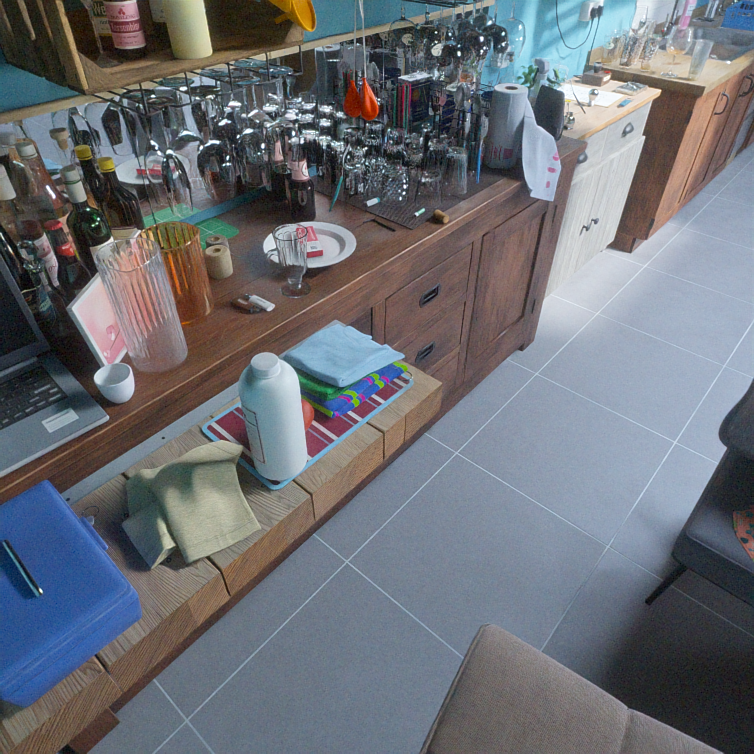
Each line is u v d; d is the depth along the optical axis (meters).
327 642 1.622
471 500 1.988
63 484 1.004
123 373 1.051
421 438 2.203
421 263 1.588
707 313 2.829
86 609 0.678
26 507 0.785
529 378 2.464
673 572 1.604
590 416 2.294
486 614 1.685
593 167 2.547
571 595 1.730
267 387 0.793
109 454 1.052
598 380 2.456
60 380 1.062
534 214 2.012
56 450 0.957
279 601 1.712
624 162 2.783
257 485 0.917
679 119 2.764
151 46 1.169
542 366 2.523
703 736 1.450
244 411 0.830
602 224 2.952
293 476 0.919
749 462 1.614
